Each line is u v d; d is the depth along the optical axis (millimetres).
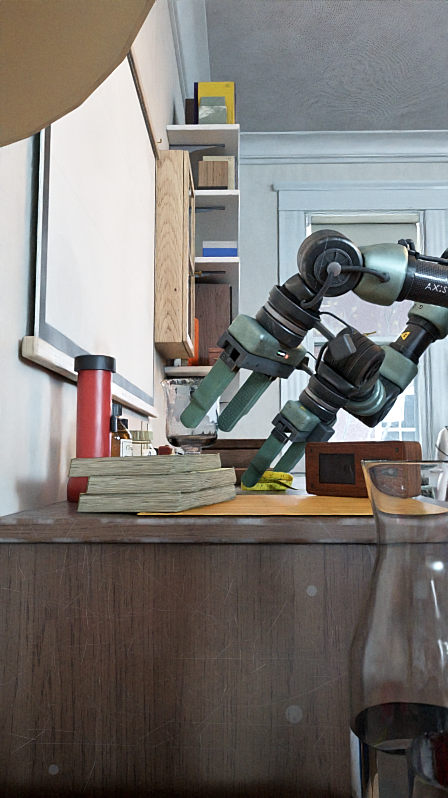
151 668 538
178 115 2618
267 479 966
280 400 3288
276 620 540
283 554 545
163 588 545
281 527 530
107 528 533
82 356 744
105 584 546
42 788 529
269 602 542
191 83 2808
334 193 3379
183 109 2872
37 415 748
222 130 2142
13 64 171
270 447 929
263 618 540
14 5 167
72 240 851
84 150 921
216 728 532
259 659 537
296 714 531
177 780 528
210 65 2751
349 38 2575
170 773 529
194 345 2144
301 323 703
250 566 545
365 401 1072
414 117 3174
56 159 776
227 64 2744
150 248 1630
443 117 3175
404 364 1183
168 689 536
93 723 534
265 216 3394
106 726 534
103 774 530
